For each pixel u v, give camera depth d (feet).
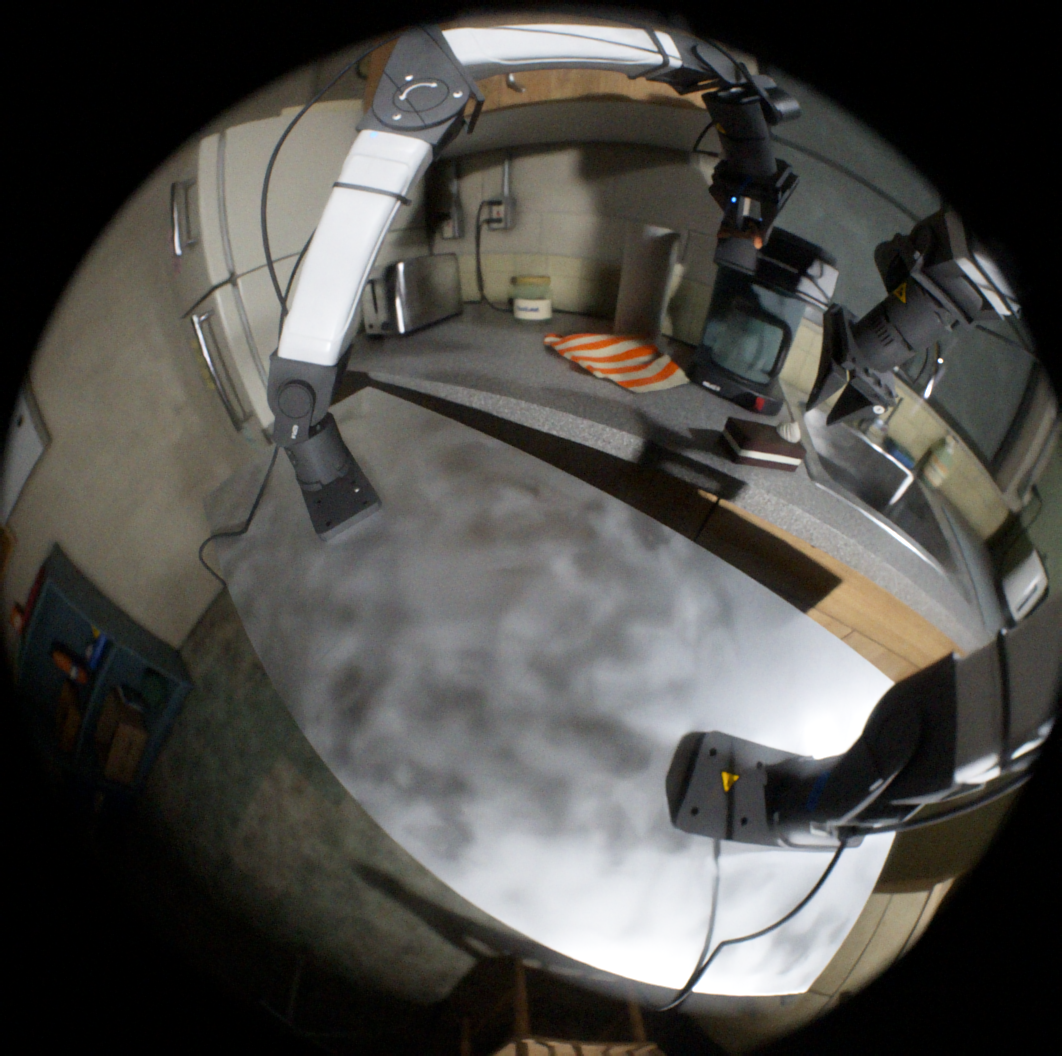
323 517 0.887
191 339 1.597
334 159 0.881
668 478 1.467
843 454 1.899
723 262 1.045
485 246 2.374
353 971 1.052
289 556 0.834
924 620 0.983
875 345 0.471
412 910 1.847
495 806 0.512
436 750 0.572
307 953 1.025
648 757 0.573
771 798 0.462
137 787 1.363
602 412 1.359
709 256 1.680
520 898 0.393
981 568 0.934
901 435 1.609
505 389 1.463
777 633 0.739
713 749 0.556
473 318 2.373
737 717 0.613
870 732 0.285
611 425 1.295
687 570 0.856
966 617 0.716
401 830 0.462
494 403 1.470
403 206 1.788
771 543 1.388
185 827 1.522
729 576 0.848
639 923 0.345
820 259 0.721
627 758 0.574
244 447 2.749
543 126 0.931
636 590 0.814
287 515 0.934
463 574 0.826
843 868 0.300
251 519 0.867
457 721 0.612
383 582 0.801
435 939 1.640
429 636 0.722
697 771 0.522
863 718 0.558
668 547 0.902
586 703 0.645
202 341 1.167
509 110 0.674
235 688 3.041
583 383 1.539
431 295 2.006
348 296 0.565
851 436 1.764
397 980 1.120
